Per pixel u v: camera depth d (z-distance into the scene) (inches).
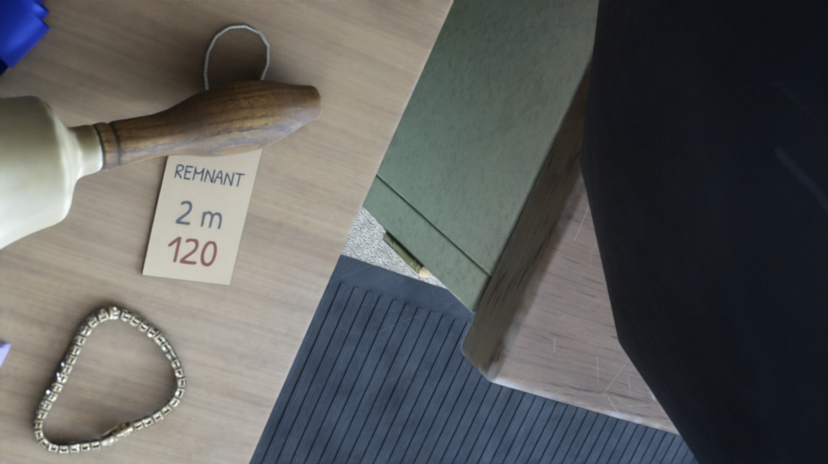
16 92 18.92
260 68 20.27
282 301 21.77
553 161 24.08
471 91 27.18
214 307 21.34
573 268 23.76
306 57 20.50
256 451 64.25
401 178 28.59
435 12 21.06
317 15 20.33
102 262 20.34
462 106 27.31
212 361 21.65
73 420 21.04
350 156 21.35
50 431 20.95
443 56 28.56
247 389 22.08
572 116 23.97
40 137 17.33
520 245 24.21
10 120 17.22
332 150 21.20
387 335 64.91
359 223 62.44
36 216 17.53
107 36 19.18
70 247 20.06
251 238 21.18
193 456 22.12
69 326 20.48
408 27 20.97
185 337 21.32
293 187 21.16
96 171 18.56
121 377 21.12
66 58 19.05
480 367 24.20
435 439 68.14
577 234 23.54
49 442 20.89
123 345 20.95
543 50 25.37
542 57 25.33
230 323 21.54
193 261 20.88
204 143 19.09
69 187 17.66
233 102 19.19
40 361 20.48
